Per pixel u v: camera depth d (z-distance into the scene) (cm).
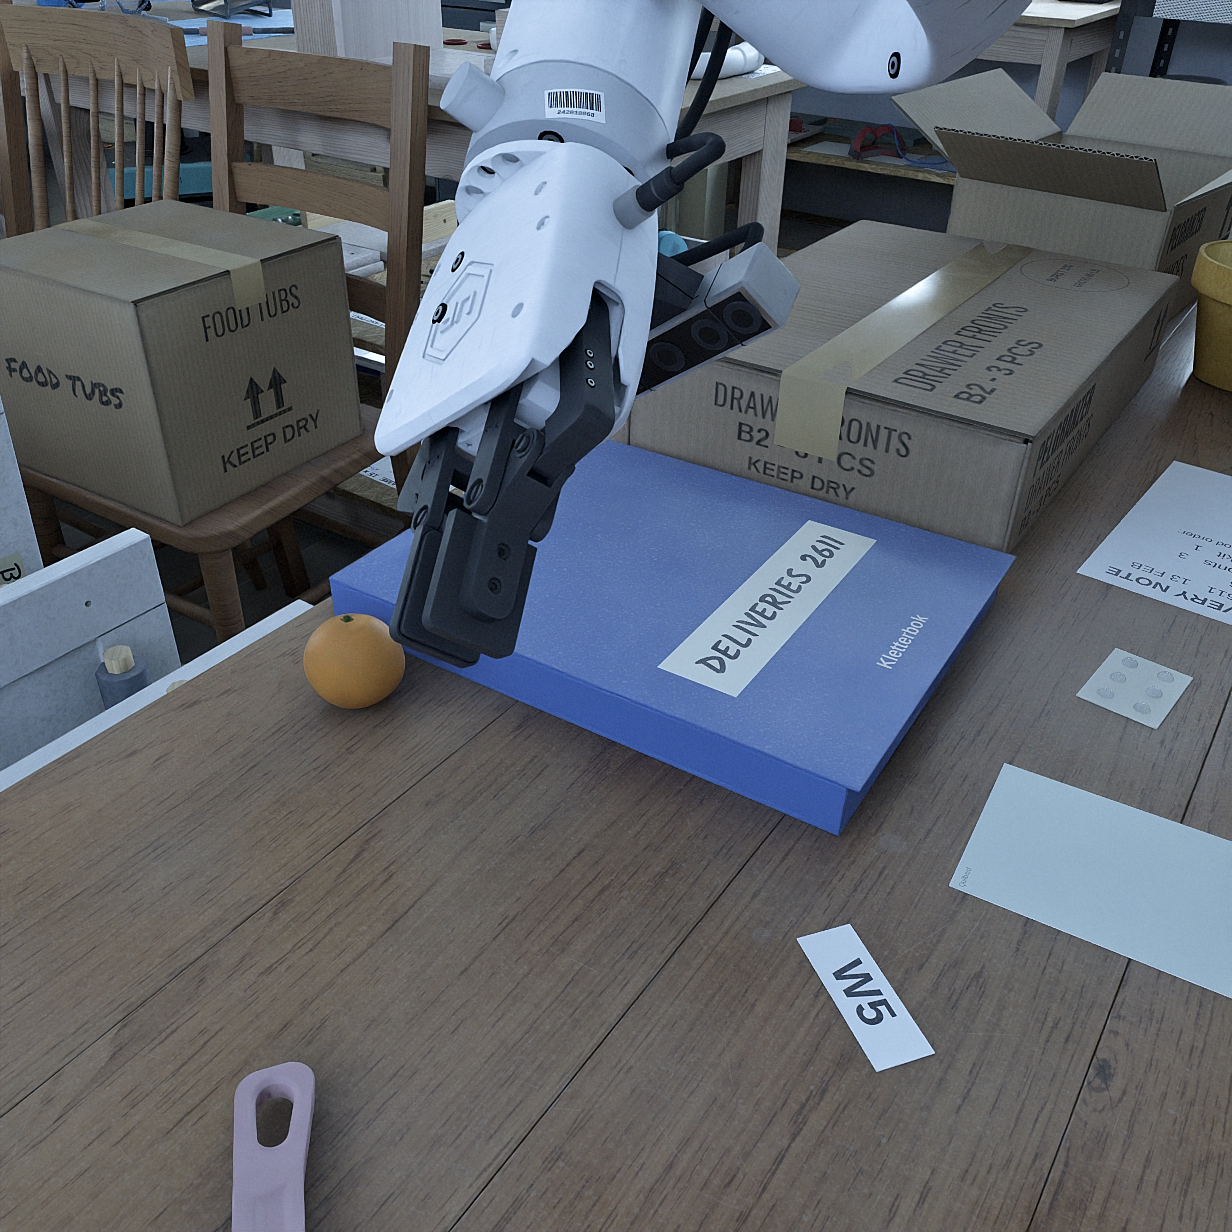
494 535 35.5
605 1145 40.0
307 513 191.8
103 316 125.8
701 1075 42.4
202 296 129.7
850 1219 38.0
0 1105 40.8
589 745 58.0
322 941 47.2
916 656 59.6
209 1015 44.1
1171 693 62.6
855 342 82.3
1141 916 49.2
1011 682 63.3
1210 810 54.9
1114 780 56.6
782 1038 43.8
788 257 100.3
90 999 44.6
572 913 48.8
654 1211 38.1
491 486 35.4
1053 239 107.3
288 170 161.9
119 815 53.2
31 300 131.6
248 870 50.4
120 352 127.3
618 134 39.8
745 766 54.0
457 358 37.0
